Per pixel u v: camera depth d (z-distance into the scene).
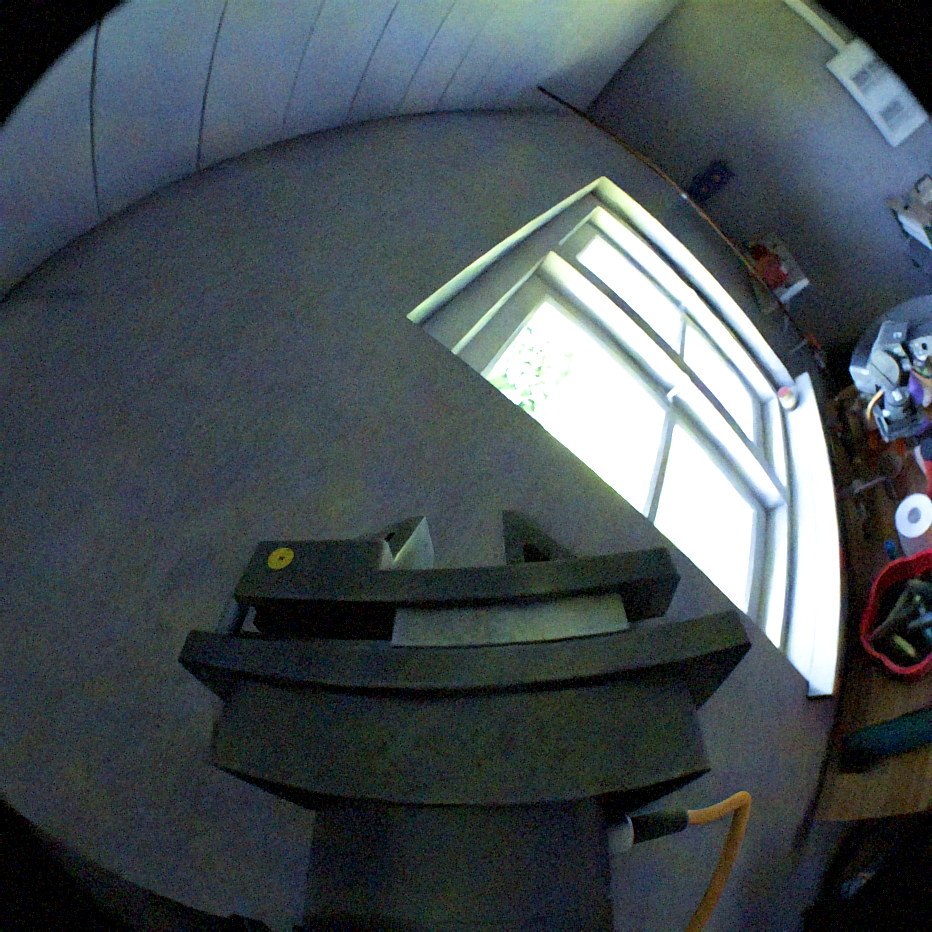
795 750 0.339
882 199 0.683
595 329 0.624
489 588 0.068
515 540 0.113
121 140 0.156
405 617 0.068
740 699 0.317
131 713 0.127
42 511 0.136
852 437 0.733
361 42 0.270
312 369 0.253
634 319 0.598
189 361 0.214
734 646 0.050
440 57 0.393
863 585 0.568
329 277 0.288
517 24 0.404
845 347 1.244
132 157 0.182
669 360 0.606
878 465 0.608
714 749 0.278
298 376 0.247
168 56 0.120
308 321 0.265
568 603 0.066
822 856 0.294
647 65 0.880
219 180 0.277
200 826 0.114
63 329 0.170
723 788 0.264
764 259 0.940
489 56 0.465
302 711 0.053
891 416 0.424
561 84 0.785
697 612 0.329
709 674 0.056
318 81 0.290
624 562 0.069
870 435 0.692
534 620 0.064
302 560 0.078
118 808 0.092
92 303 0.187
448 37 0.353
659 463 0.568
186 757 0.132
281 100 0.277
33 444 0.142
